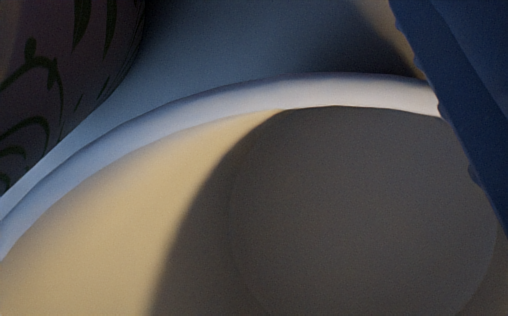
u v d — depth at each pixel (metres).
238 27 0.190
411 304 0.179
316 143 0.182
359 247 0.181
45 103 0.117
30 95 0.107
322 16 0.187
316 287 0.182
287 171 0.183
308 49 0.188
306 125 0.182
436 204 0.178
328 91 0.078
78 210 0.094
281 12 0.188
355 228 0.181
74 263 0.108
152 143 0.081
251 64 0.190
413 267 0.179
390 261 0.179
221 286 0.174
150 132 0.080
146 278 0.140
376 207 0.180
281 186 0.183
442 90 0.053
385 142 0.179
